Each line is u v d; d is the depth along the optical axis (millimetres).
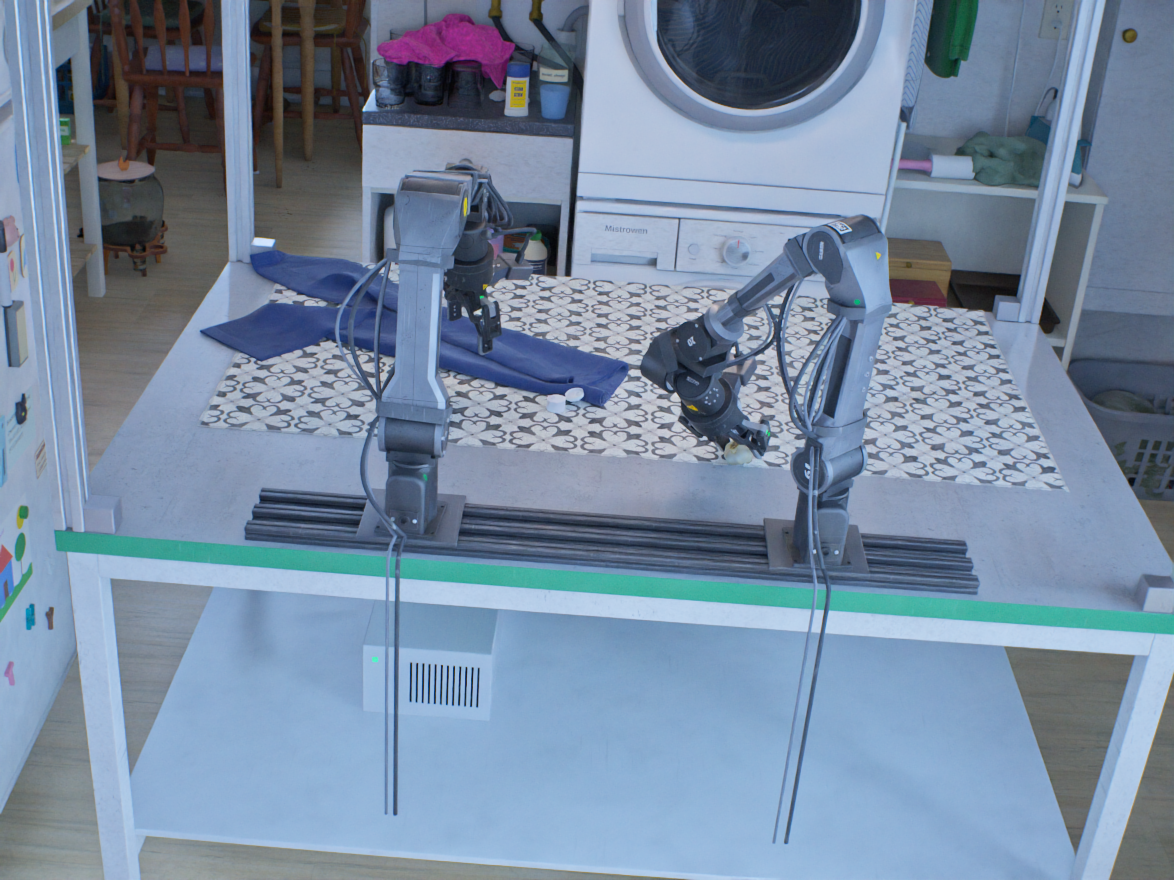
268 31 5803
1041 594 2034
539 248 3562
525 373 2490
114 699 2158
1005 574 2073
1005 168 3509
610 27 2878
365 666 2558
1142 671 2071
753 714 2668
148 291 4708
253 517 2054
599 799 2447
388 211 3568
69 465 1961
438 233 1902
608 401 2453
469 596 2044
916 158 3644
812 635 2894
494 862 2313
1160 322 4084
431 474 2003
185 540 2008
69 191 5457
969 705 2731
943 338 2775
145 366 4247
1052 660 3288
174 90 5879
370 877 2586
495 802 2423
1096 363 4062
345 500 2087
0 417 2400
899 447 2382
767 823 2422
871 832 2419
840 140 2980
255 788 2411
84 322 4477
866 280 1851
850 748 2602
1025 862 2377
